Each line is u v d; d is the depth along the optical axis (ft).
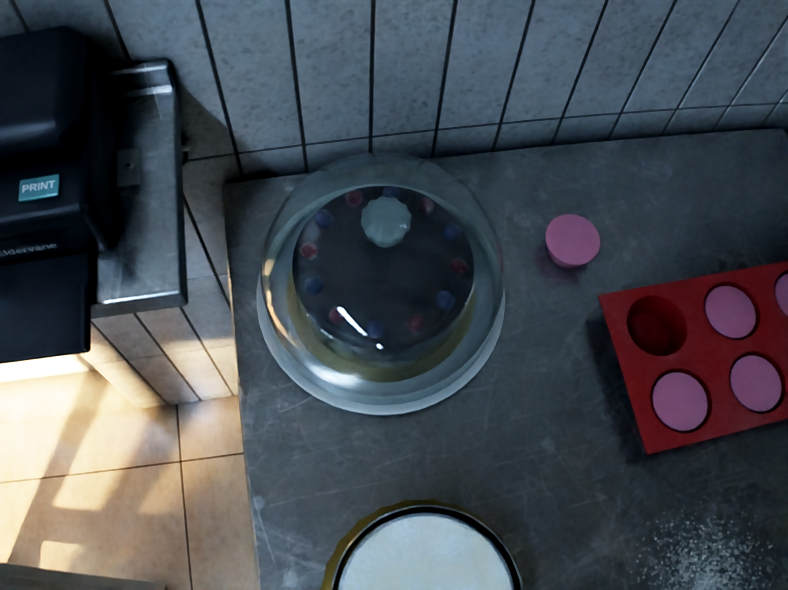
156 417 5.367
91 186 1.801
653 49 2.457
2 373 5.238
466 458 2.384
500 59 2.401
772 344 2.454
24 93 1.710
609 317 2.472
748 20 2.350
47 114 1.690
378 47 2.259
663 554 2.277
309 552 2.250
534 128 2.818
